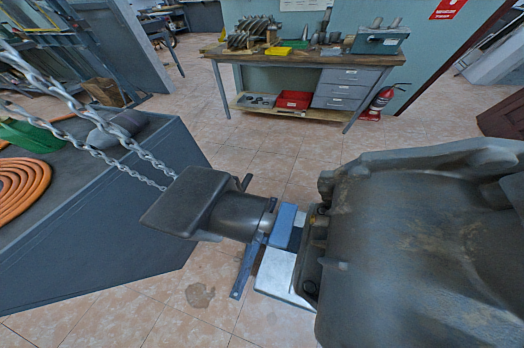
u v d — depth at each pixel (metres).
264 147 1.664
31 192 0.328
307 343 0.762
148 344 0.786
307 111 1.726
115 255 0.446
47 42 1.785
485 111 1.726
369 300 0.149
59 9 1.455
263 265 0.872
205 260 1.012
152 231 0.553
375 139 1.657
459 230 0.154
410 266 0.149
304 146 1.643
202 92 2.580
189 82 2.871
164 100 2.466
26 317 0.876
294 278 0.322
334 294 0.177
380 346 0.128
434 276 0.139
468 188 0.188
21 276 0.279
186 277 0.958
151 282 0.951
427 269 0.143
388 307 0.139
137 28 1.882
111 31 1.895
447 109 1.936
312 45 1.319
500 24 2.056
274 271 0.852
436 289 0.133
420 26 1.216
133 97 2.303
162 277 0.965
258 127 1.894
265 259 0.890
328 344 0.155
